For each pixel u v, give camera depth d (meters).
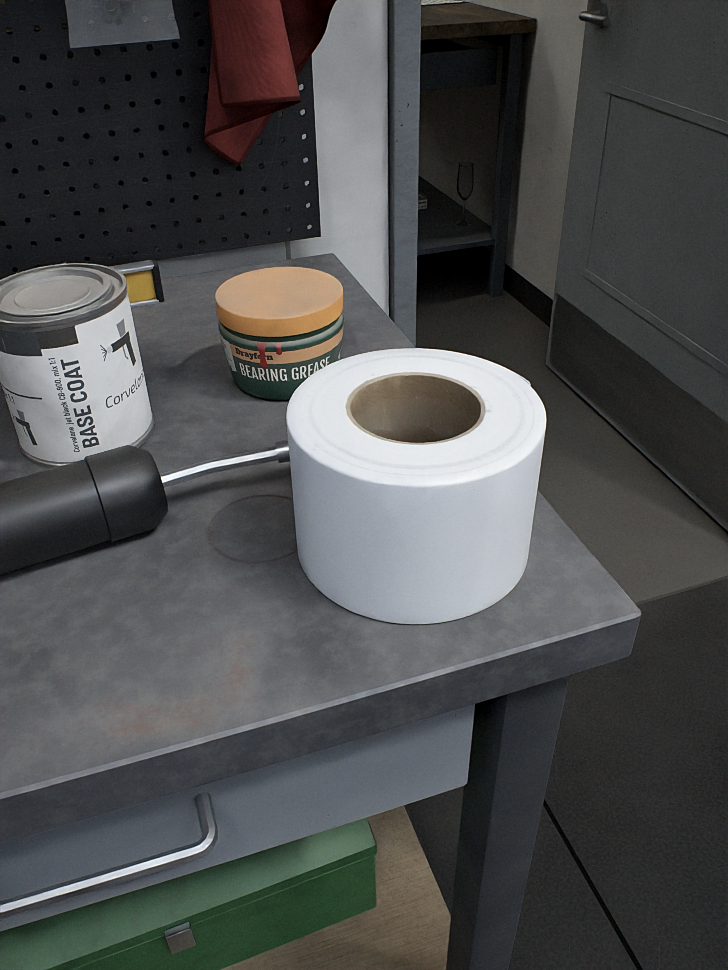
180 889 0.901
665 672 1.590
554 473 2.126
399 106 0.916
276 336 0.652
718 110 1.645
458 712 0.550
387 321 0.820
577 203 2.207
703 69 1.658
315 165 0.912
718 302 1.771
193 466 0.566
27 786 0.406
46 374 0.577
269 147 0.885
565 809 1.362
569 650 0.488
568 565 0.527
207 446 0.647
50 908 0.529
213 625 0.492
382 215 0.997
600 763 1.431
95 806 0.428
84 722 0.436
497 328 2.807
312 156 0.905
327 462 0.443
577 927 1.204
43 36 0.758
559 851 1.302
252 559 0.539
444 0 2.853
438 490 0.428
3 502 0.503
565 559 0.532
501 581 0.492
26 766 0.415
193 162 0.868
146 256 0.908
